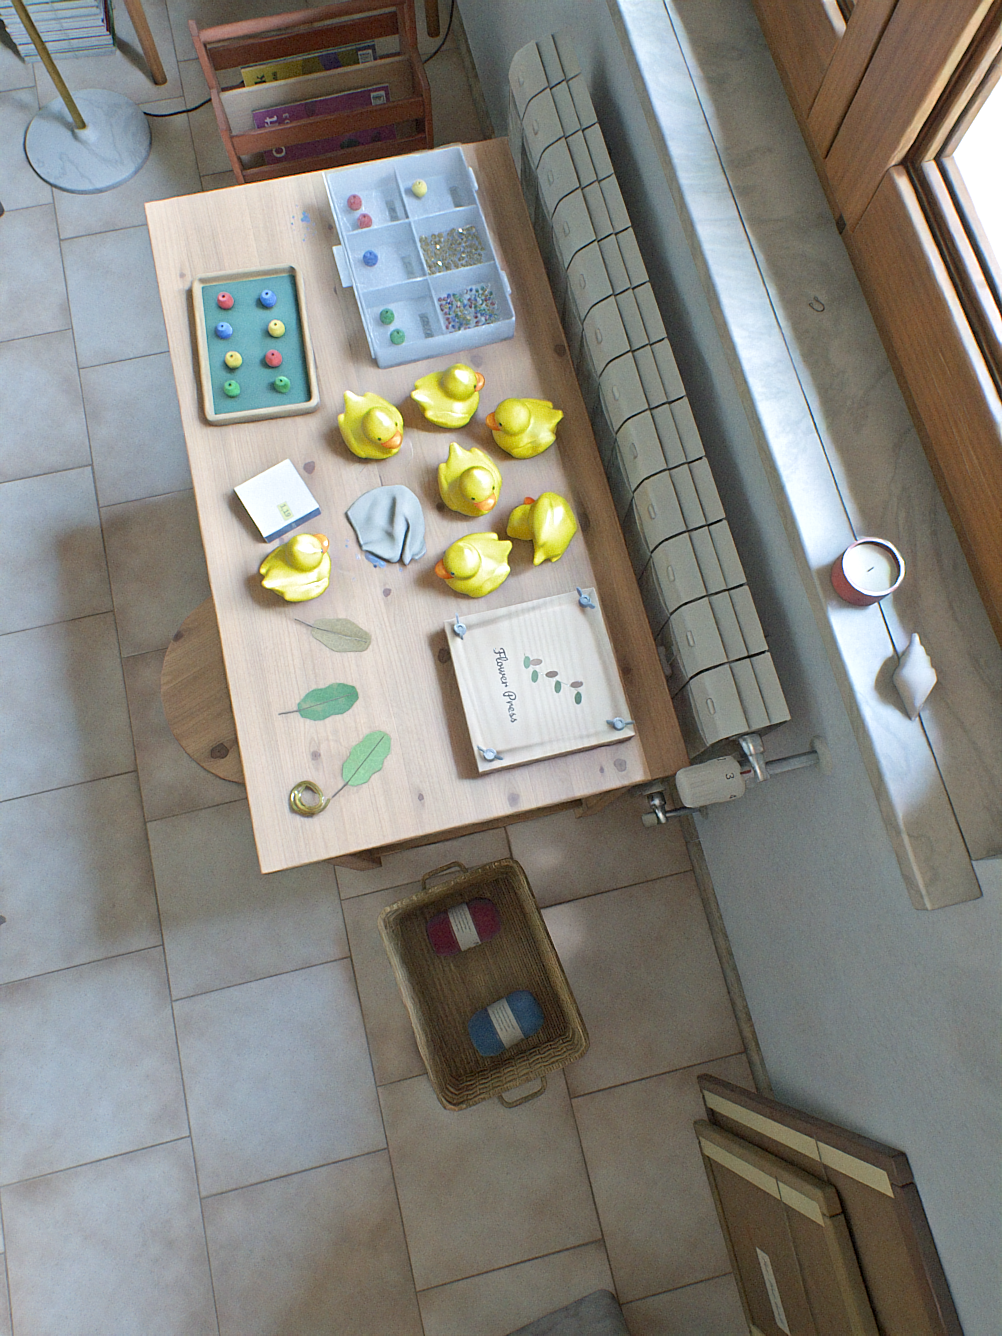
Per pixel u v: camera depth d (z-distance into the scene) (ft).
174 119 6.936
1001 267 2.458
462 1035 5.358
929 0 2.268
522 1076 4.838
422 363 3.809
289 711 3.423
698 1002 5.453
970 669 2.640
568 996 4.918
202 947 5.474
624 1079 5.340
